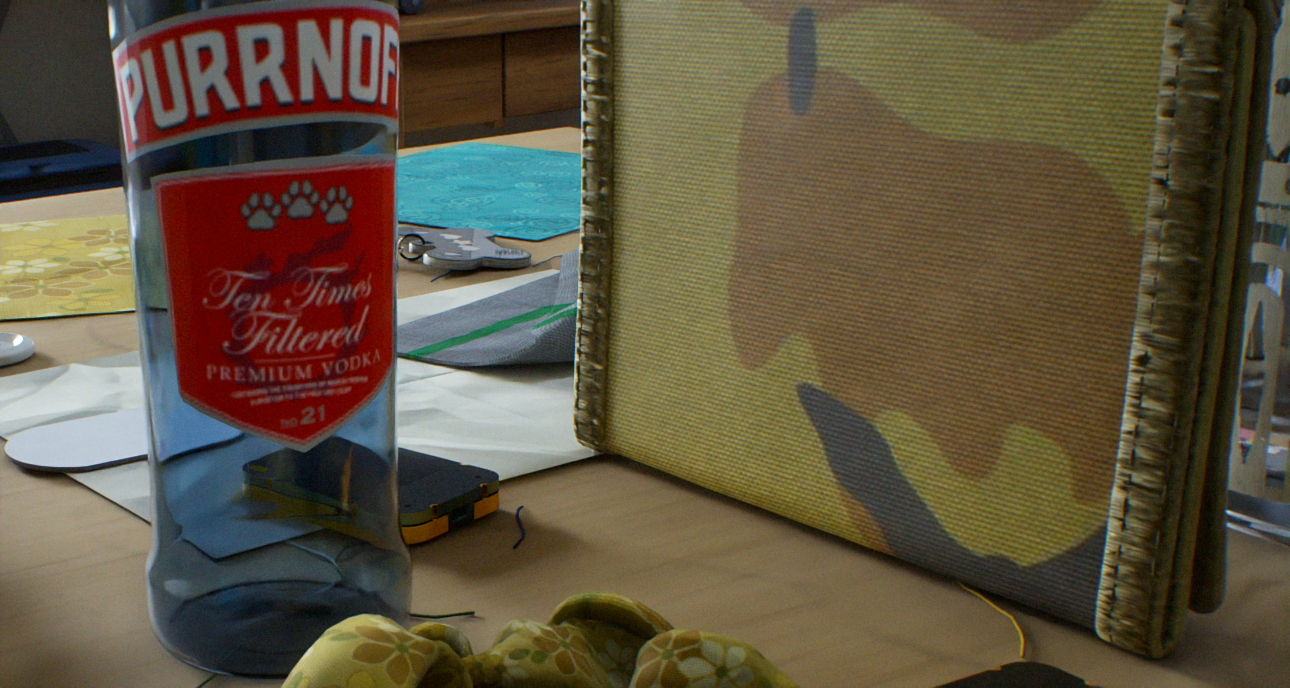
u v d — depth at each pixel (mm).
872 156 294
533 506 342
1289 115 283
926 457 297
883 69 288
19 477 367
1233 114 247
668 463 347
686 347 337
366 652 219
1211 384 260
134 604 306
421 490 332
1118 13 253
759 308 320
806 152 304
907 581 303
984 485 289
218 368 261
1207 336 258
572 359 419
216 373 261
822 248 306
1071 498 276
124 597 309
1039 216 271
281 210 252
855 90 293
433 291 497
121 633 295
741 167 317
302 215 253
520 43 2399
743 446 330
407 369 426
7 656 288
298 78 247
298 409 263
